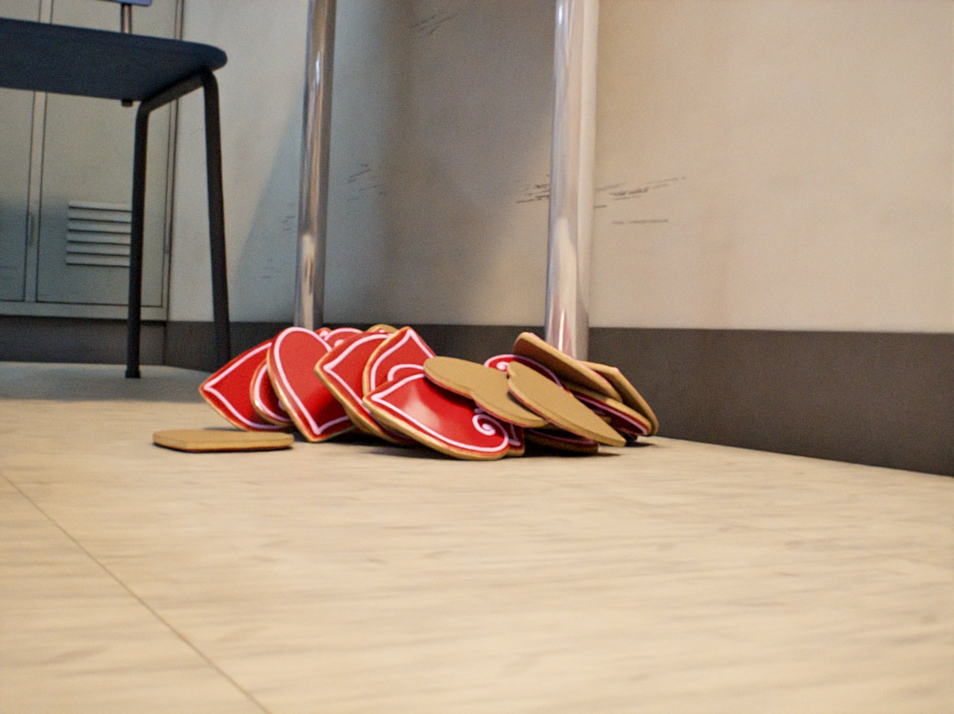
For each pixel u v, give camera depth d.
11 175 2.632
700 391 1.125
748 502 0.694
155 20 2.766
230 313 2.387
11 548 0.459
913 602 0.421
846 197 0.974
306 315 1.706
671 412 1.162
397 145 1.729
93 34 1.570
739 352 1.079
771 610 0.405
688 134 1.156
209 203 1.687
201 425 1.107
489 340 1.473
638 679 0.316
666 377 1.170
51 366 2.483
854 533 0.584
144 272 2.772
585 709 0.288
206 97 1.691
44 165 2.663
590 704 0.292
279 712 0.276
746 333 1.071
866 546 0.545
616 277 1.254
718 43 1.119
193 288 2.626
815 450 0.992
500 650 0.342
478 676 0.314
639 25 1.229
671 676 0.320
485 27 1.513
